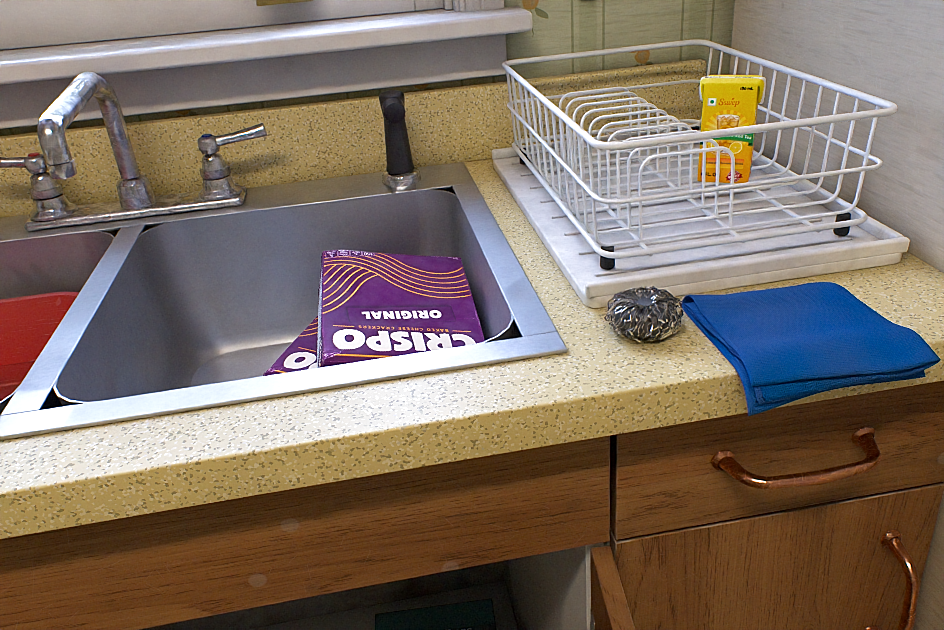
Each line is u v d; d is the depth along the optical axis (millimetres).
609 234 801
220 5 1015
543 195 918
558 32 1061
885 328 603
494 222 876
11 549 590
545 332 649
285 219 983
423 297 831
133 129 1004
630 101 943
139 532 603
